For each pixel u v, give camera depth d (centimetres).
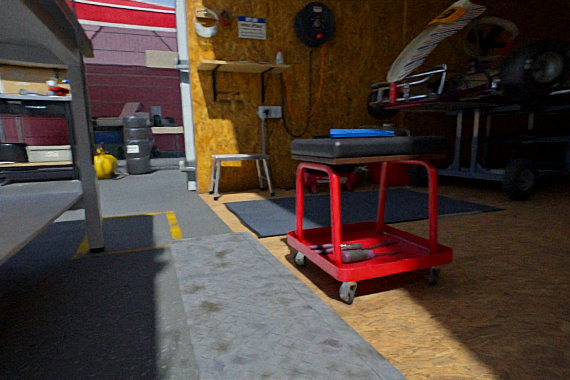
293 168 287.8
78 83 120.7
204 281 101.9
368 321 79.2
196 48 246.5
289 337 72.7
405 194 238.1
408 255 98.0
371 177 299.1
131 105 747.9
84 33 105.1
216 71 253.7
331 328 75.9
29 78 379.8
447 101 194.5
